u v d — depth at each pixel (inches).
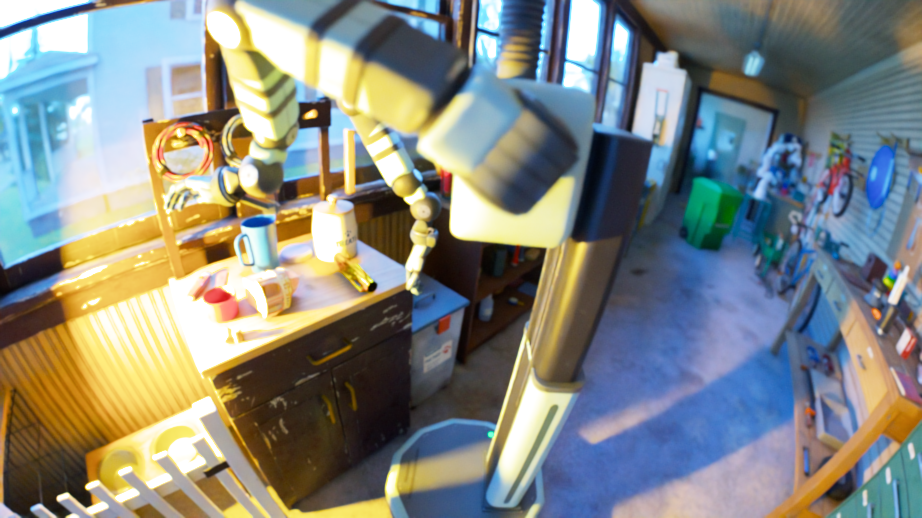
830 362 52.05
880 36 27.53
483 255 80.71
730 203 122.53
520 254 78.97
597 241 18.74
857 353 28.11
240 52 10.95
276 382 29.89
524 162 10.59
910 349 16.92
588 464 49.33
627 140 15.92
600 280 19.89
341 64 9.71
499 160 10.71
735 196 120.28
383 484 45.68
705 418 55.48
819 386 46.23
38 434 20.97
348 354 35.94
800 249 89.39
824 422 36.49
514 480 30.95
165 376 39.35
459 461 41.05
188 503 35.84
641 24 121.54
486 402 61.81
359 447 44.45
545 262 25.25
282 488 35.54
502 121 10.20
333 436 39.25
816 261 58.08
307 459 36.94
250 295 30.66
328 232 38.30
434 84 9.66
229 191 18.35
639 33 123.03
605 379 67.37
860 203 60.39
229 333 26.60
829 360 53.53
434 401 61.44
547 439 26.99
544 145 10.27
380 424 45.77
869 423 18.32
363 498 43.18
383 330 38.75
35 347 23.05
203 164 29.67
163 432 35.28
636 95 147.67
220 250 40.23
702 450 48.72
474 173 11.11
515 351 74.95
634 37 124.68
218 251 40.06
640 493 43.17
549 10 75.97
